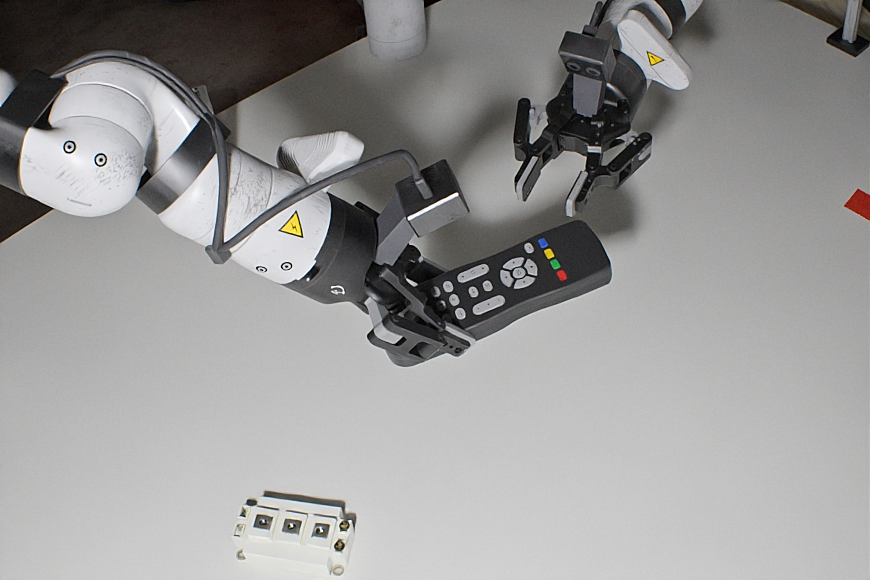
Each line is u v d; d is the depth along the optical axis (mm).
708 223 1047
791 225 1035
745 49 1316
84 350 979
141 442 885
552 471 830
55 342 991
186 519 819
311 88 1310
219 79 3054
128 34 3387
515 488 821
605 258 722
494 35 1378
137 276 1057
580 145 806
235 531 782
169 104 551
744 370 892
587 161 783
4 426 907
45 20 3612
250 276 1041
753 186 1089
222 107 2925
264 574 774
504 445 855
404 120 1233
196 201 555
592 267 719
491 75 1297
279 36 3228
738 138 1159
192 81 3065
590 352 926
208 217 564
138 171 523
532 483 823
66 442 889
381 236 653
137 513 825
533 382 905
